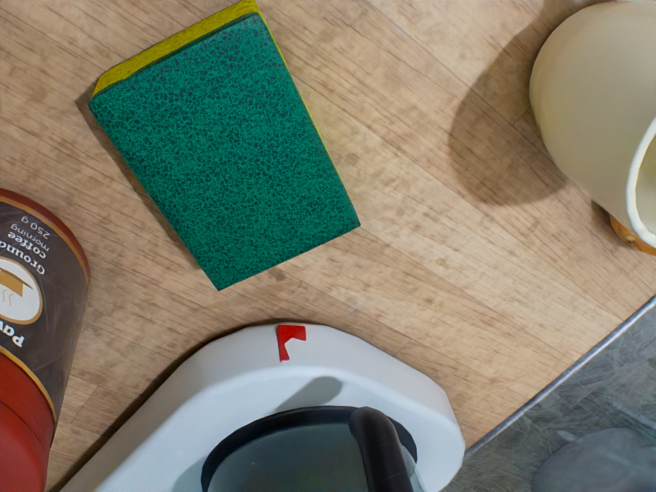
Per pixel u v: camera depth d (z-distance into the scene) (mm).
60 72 220
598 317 349
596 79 193
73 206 255
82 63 220
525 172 279
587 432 432
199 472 311
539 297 330
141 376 321
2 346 185
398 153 263
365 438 231
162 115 203
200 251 239
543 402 384
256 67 199
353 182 269
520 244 305
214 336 311
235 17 195
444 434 323
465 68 244
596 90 192
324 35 228
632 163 176
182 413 282
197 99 202
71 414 331
